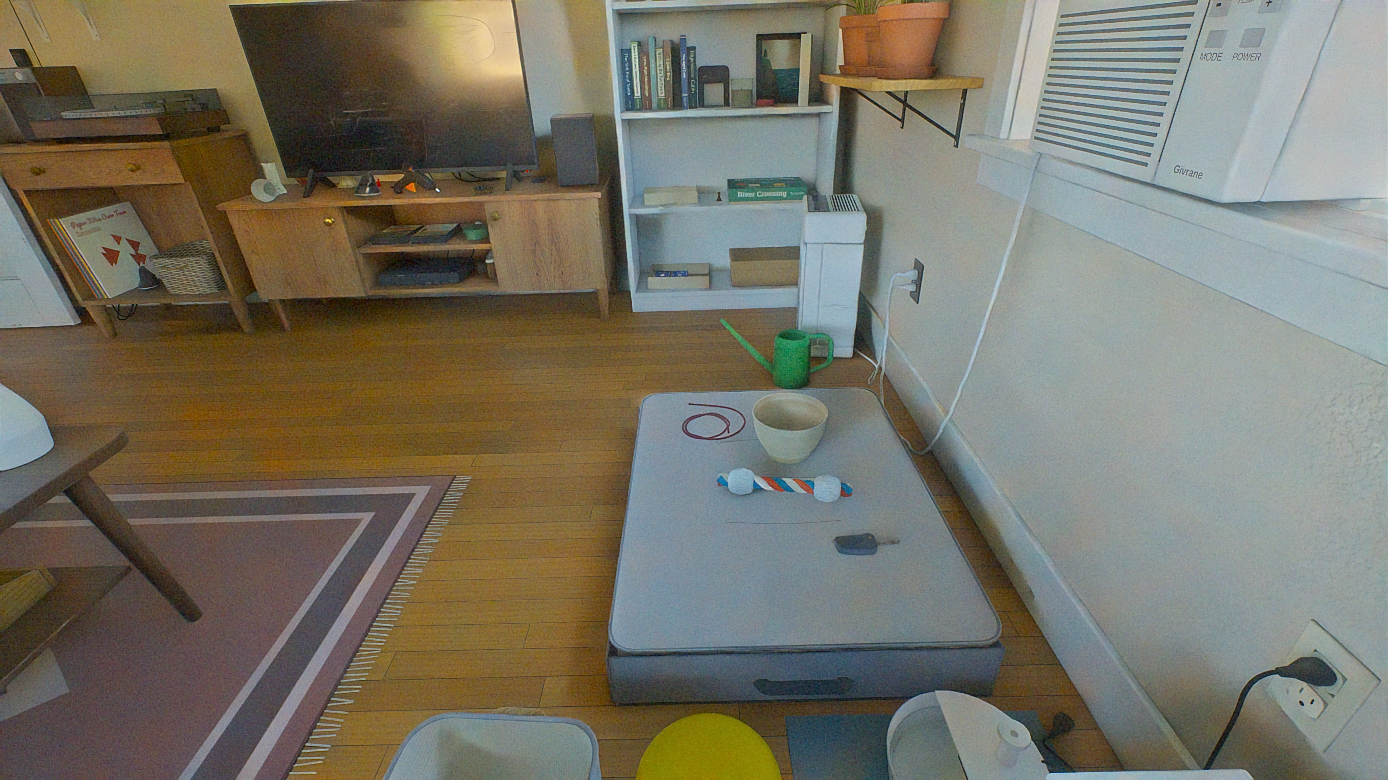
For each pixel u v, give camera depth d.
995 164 1.216
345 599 1.213
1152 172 0.716
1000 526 1.240
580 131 2.194
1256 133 0.594
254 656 1.102
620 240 2.688
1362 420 0.567
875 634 0.938
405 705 1.014
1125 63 0.755
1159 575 0.827
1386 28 0.551
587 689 1.029
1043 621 1.091
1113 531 0.918
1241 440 0.695
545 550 1.325
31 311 2.556
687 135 2.452
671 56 2.251
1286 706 0.645
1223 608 0.726
